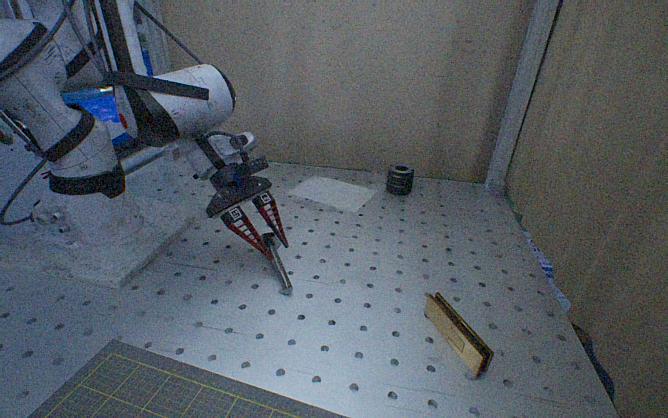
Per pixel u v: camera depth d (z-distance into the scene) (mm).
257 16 949
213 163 611
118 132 1482
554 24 802
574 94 664
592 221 556
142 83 477
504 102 939
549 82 793
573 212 639
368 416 421
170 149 1121
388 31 908
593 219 554
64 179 621
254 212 853
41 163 588
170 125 512
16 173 1711
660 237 419
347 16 909
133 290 599
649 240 443
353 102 1009
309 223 812
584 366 491
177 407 421
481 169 1034
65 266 623
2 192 1799
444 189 998
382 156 1075
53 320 537
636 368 420
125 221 706
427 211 879
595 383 468
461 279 650
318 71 987
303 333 528
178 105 513
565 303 1391
